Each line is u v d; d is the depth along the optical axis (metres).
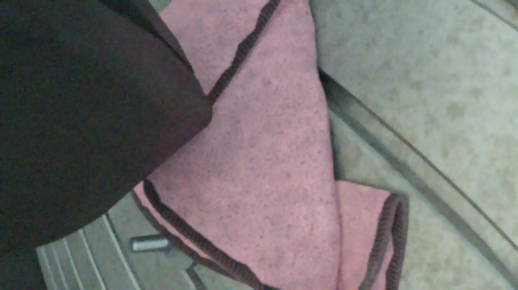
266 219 0.116
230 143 0.128
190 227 0.116
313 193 0.115
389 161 0.114
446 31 0.098
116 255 0.243
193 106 0.088
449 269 0.095
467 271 0.091
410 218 0.105
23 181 0.065
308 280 0.105
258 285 0.104
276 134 0.123
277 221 0.115
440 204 0.105
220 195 0.123
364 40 0.118
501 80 0.087
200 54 0.122
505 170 0.085
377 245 0.103
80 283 0.311
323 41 0.129
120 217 0.236
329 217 0.113
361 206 0.111
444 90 0.099
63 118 0.058
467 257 0.091
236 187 0.123
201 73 0.124
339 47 0.125
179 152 0.132
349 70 0.122
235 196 0.122
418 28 0.105
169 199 0.120
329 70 0.128
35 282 0.427
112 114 0.065
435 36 0.101
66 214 0.088
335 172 0.124
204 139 0.131
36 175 0.066
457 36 0.096
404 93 0.108
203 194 0.123
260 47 0.127
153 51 0.077
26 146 0.058
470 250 0.091
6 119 0.050
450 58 0.098
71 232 0.106
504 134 0.086
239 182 0.124
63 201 0.081
